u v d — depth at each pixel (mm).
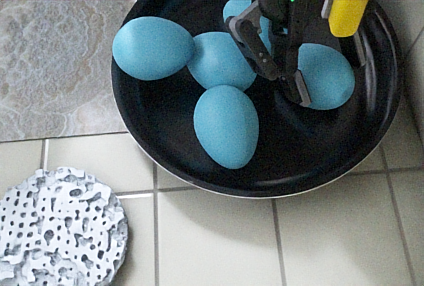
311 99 413
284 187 409
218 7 505
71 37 497
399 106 450
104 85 471
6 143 451
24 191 411
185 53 409
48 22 507
